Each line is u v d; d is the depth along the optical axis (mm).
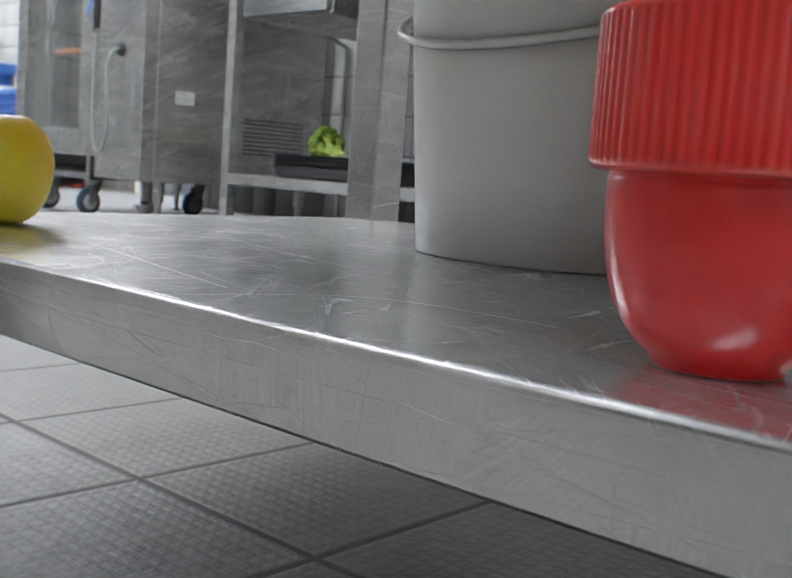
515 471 258
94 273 410
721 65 246
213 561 625
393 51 979
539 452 253
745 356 267
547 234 566
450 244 602
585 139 553
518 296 439
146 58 3390
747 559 218
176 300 356
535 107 556
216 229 713
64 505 702
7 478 749
